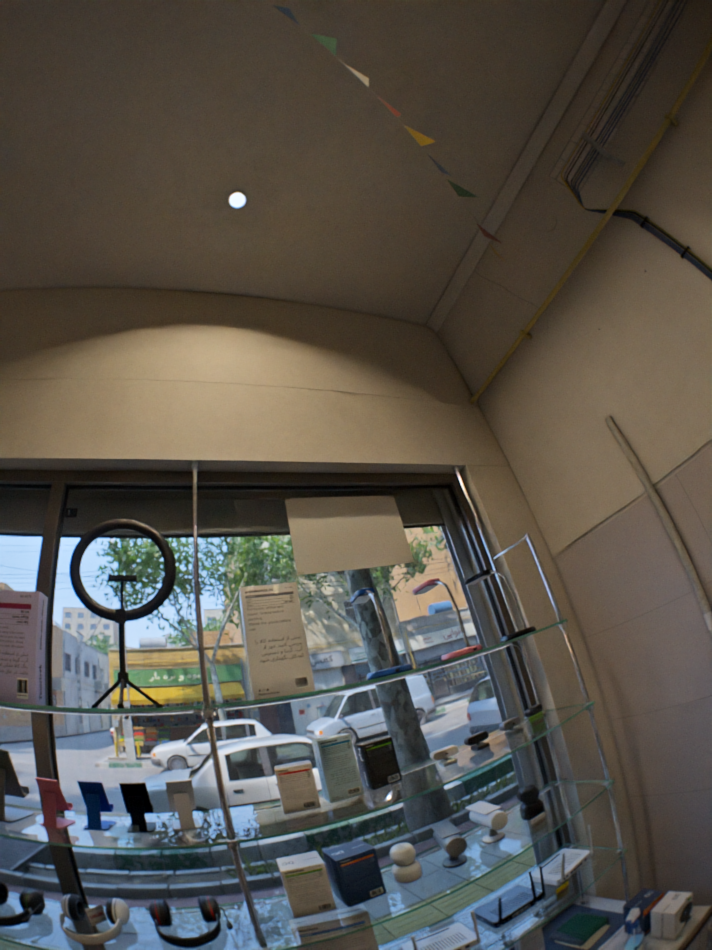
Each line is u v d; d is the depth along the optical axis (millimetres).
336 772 751
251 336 1735
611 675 1155
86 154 1052
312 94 1105
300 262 1837
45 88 708
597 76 885
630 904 407
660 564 1038
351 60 985
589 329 1321
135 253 1548
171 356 1496
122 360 1397
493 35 862
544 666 1191
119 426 1220
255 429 1412
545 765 1025
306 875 555
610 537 1252
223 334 1682
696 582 876
